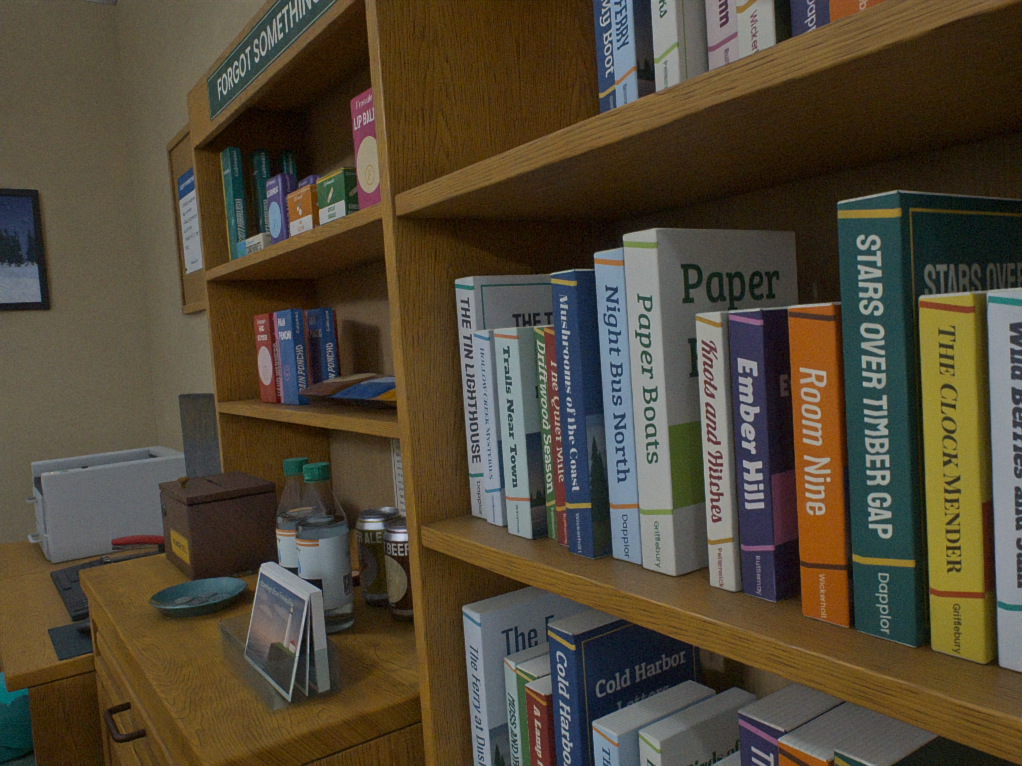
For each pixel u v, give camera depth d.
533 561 0.605
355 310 1.456
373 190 0.978
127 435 2.996
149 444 3.039
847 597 0.433
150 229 2.827
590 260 0.861
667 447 0.536
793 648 0.418
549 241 0.830
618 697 0.660
